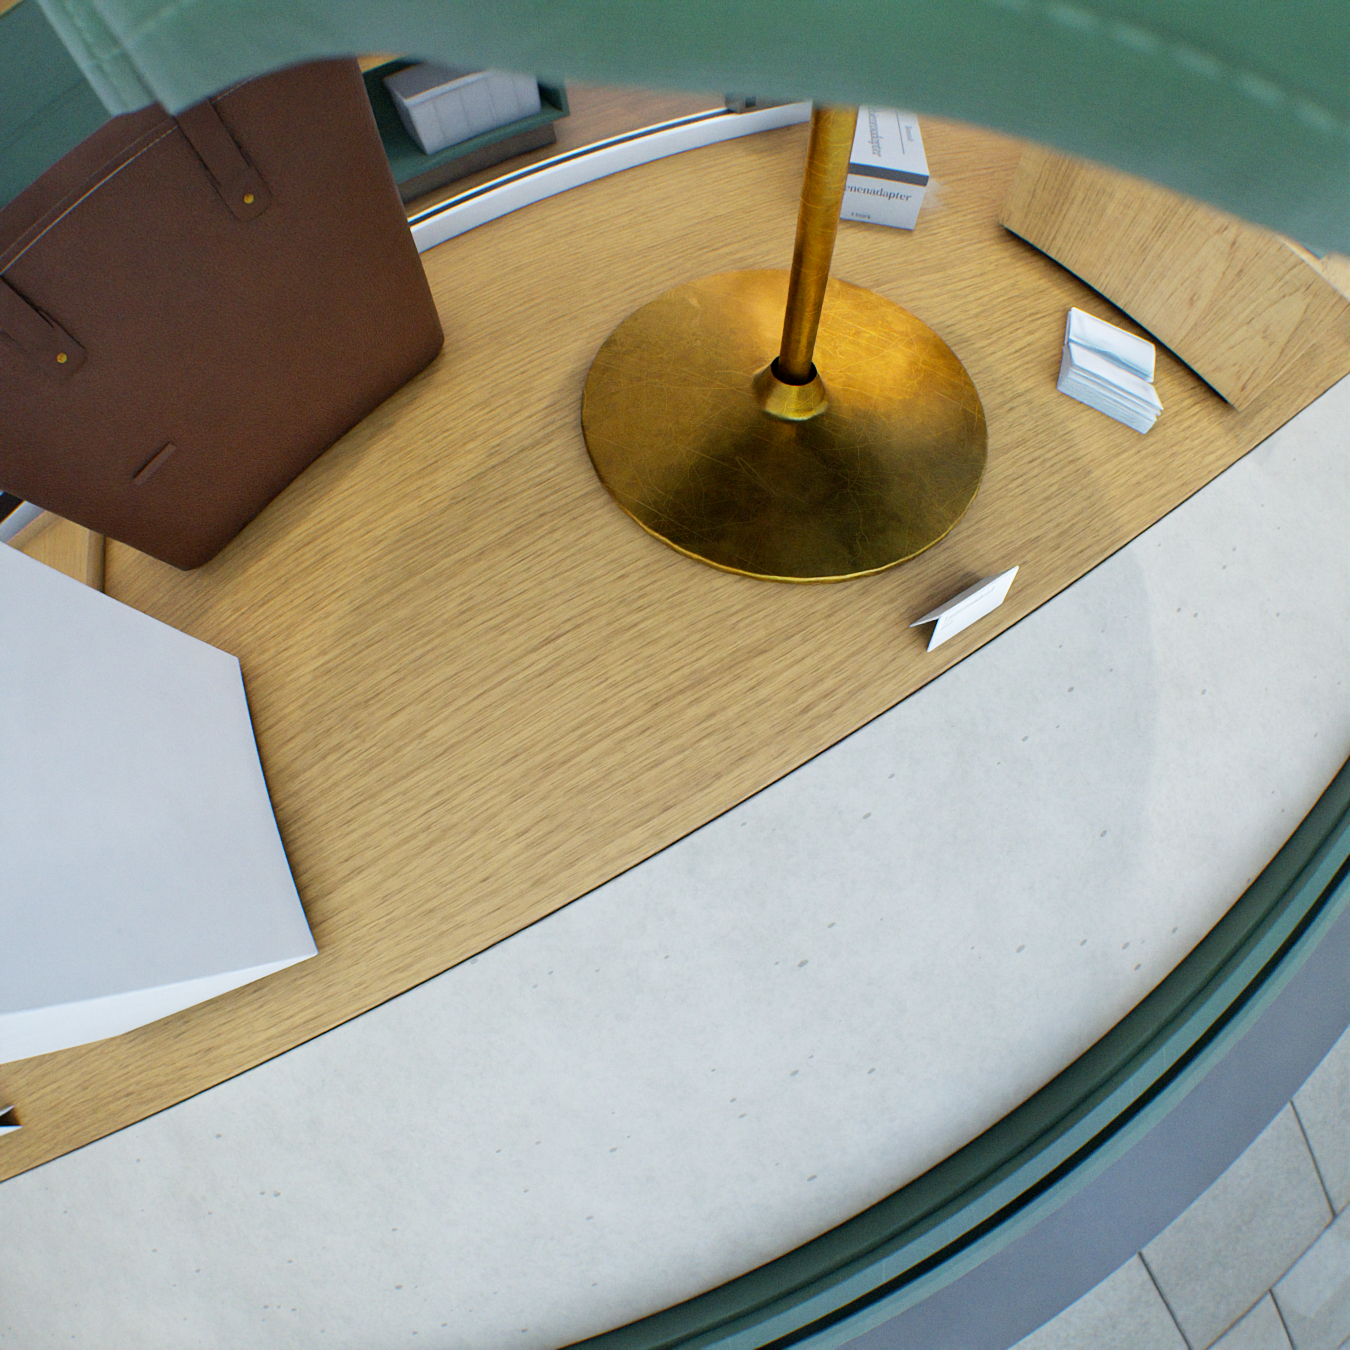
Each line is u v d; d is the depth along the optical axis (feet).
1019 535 1.415
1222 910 1.155
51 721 0.689
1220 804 1.223
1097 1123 0.928
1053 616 1.358
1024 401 1.529
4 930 0.482
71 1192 0.973
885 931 1.189
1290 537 1.416
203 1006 1.149
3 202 1.975
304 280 1.062
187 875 0.877
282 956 1.030
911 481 1.413
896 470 1.420
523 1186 1.055
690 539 1.383
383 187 1.034
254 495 1.401
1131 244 1.399
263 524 1.484
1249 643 1.329
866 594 1.379
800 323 1.204
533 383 1.566
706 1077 1.120
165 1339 0.864
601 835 1.255
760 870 1.230
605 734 1.310
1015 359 1.573
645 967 1.183
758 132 1.929
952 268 1.683
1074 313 1.596
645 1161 1.072
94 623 0.854
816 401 1.437
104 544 1.495
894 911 1.199
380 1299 0.960
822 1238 1.009
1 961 0.459
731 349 1.527
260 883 1.075
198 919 0.855
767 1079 1.116
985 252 1.713
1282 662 1.312
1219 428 1.520
